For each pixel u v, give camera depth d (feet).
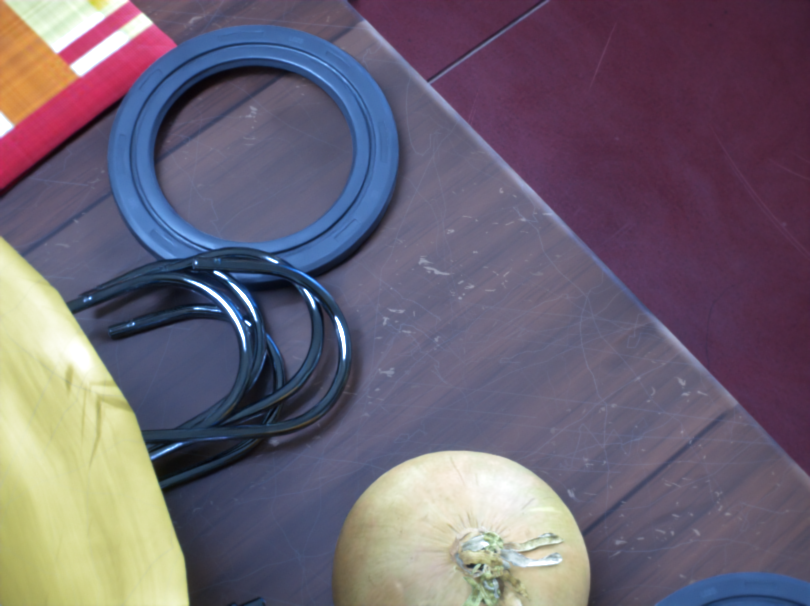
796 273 4.915
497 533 1.291
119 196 1.608
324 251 1.591
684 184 5.024
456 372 1.569
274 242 1.592
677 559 1.502
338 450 1.534
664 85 5.165
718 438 1.551
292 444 1.535
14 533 1.013
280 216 1.630
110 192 1.634
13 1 1.709
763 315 4.856
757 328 4.838
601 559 1.500
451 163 1.660
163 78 1.657
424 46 5.192
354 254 1.615
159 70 1.660
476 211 1.639
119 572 0.965
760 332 4.833
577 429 1.550
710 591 1.467
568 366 1.575
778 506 1.525
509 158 5.039
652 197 5.002
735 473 1.537
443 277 1.609
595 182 5.016
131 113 1.640
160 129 1.665
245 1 1.731
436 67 5.162
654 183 5.022
